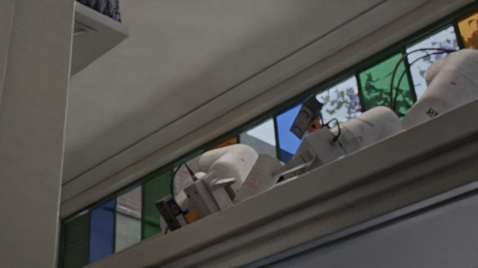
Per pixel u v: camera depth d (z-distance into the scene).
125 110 4.621
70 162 5.135
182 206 1.657
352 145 1.512
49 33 0.860
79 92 4.489
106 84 4.417
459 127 0.697
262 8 3.855
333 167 0.787
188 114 4.608
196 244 0.895
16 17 0.842
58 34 0.868
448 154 0.706
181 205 1.665
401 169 0.738
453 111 0.708
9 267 0.696
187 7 3.869
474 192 0.697
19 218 0.726
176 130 4.699
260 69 4.253
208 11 3.887
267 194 0.842
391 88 1.649
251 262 0.835
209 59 4.198
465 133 0.690
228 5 3.846
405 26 3.702
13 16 0.841
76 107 4.614
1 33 0.803
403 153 0.731
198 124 4.588
